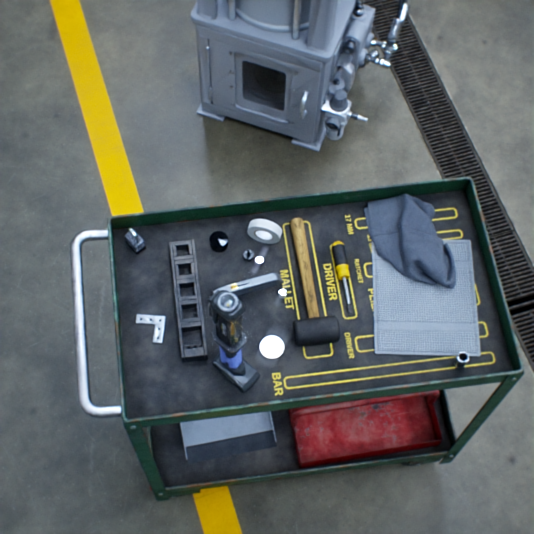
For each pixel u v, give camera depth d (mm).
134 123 3171
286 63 2776
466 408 2750
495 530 2598
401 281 1996
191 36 3336
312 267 2012
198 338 1931
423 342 1936
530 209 3044
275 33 2725
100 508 2611
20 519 2596
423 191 2081
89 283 2911
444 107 3218
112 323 2853
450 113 3209
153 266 2008
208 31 2774
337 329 1892
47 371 2784
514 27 3371
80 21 3358
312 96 2874
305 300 1978
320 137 3138
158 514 2606
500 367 1918
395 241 2024
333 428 2512
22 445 2686
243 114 3099
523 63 3301
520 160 3125
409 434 2507
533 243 2990
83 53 3296
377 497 2634
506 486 2651
